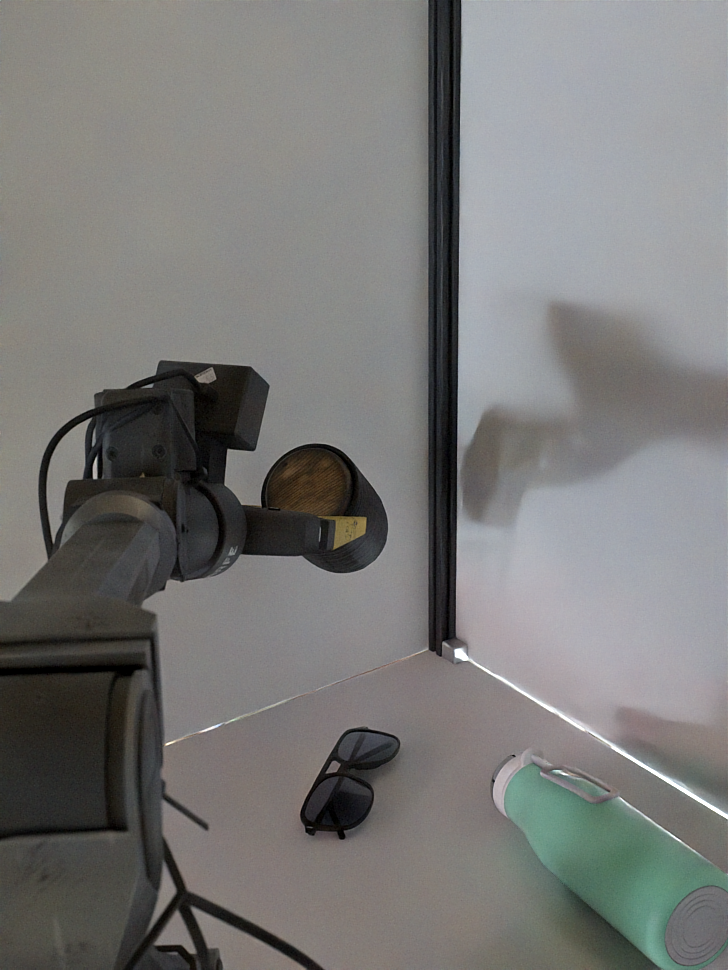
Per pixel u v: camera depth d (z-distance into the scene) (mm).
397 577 1171
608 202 920
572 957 817
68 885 364
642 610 985
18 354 896
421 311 1097
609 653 1029
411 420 1126
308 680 1143
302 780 1015
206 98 923
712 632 928
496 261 1040
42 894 365
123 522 594
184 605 1041
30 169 863
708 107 827
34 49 841
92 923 374
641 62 866
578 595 1046
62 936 376
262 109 952
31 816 358
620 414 958
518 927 845
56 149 869
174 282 951
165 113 908
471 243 1061
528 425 1051
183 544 656
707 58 819
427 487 1160
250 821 964
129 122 894
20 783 357
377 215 1041
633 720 1023
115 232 912
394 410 1111
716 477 892
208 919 859
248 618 1083
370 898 876
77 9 850
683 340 889
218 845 937
